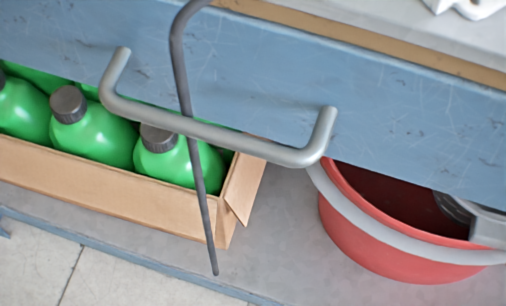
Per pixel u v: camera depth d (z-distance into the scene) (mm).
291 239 935
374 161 419
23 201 952
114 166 811
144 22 363
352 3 300
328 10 305
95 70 432
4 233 1107
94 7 365
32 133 818
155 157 760
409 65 325
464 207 679
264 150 367
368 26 306
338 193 732
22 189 960
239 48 357
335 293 904
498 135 347
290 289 906
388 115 367
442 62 312
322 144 369
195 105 431
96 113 783
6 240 1136
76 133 776
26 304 1091
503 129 341
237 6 326
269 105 400
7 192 958
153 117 375
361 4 300
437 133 366
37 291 1100
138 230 938
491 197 410
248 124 430
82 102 752
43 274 1113
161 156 758
